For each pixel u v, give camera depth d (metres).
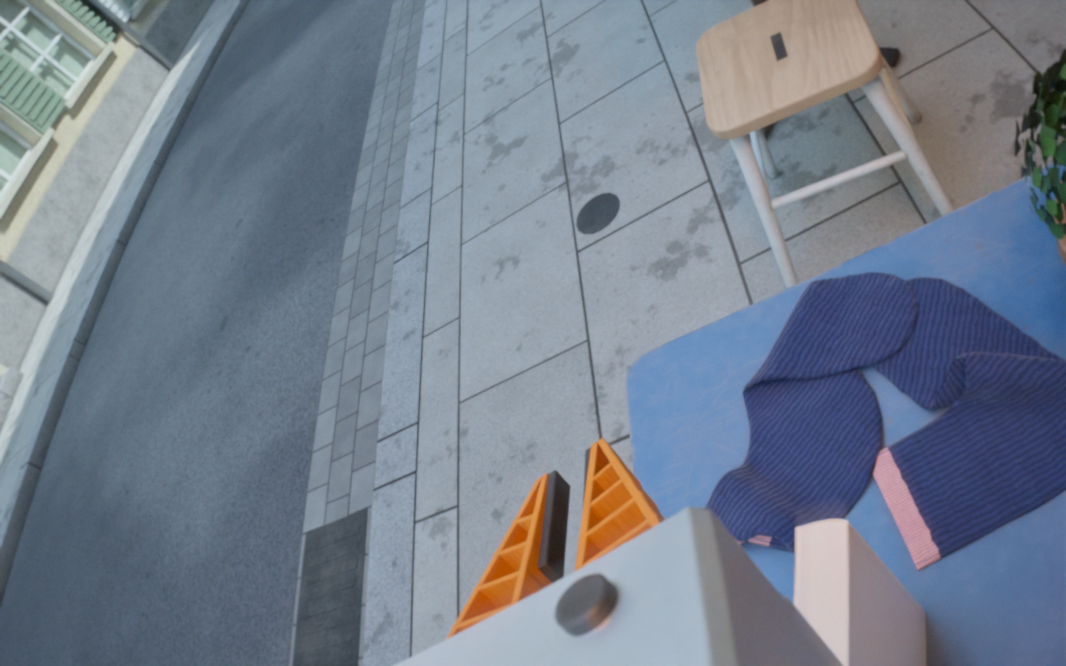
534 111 2.558
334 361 2.499
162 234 4.866
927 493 0.449
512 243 2.221
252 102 5.187
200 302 3.641
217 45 7.444
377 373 2.301
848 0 1.195
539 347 1.912
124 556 2.779
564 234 2.092
